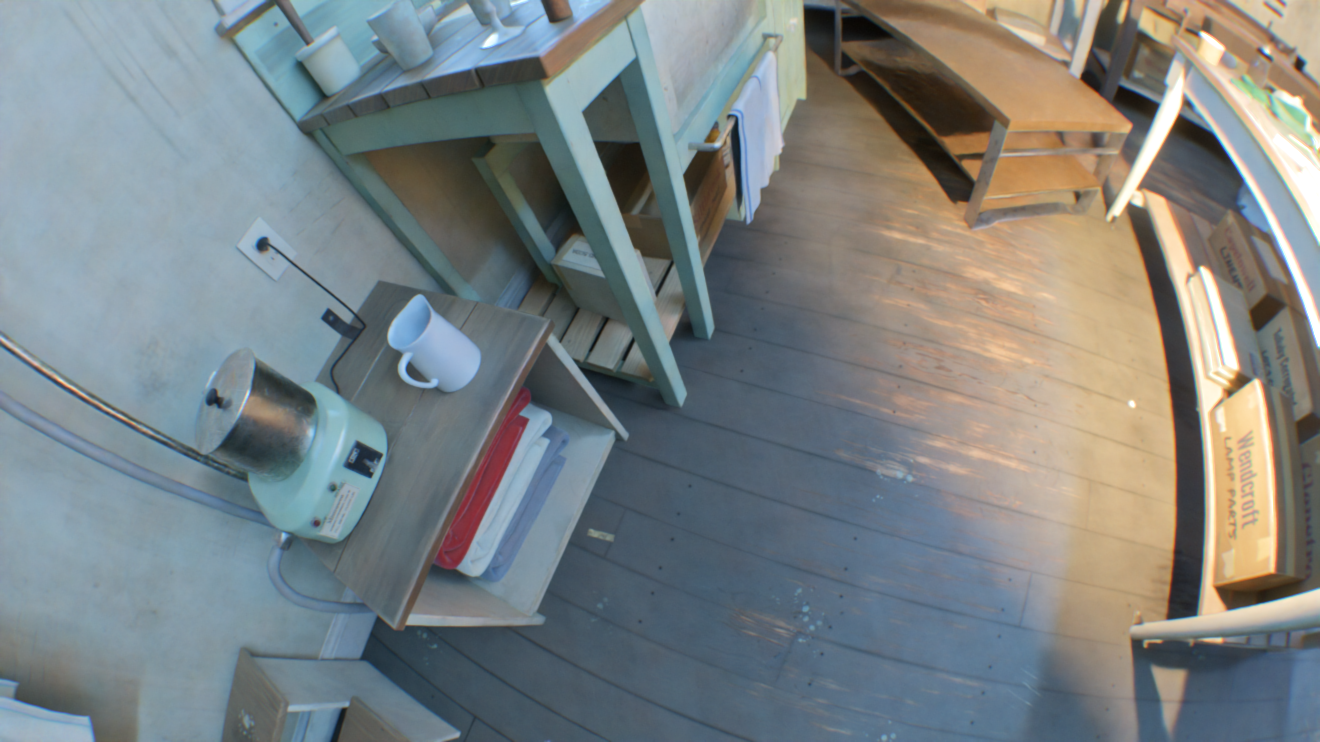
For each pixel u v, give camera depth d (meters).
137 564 0.440
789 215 1.404
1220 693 0.371
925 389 1.044
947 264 1.194
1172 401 0.802
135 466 0.374
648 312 0.832
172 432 0.519
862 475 0.989
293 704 0.599
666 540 1.023
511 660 0.951
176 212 0.446
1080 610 0.687
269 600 0.742
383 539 0.599
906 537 0.899
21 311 0.212
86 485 0.350
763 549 0.966
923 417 1.013
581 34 0.413
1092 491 0.800
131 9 0.207
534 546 1.001
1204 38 0.358
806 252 1.319
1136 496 0.747
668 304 1.172
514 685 0.919
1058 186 1.049
